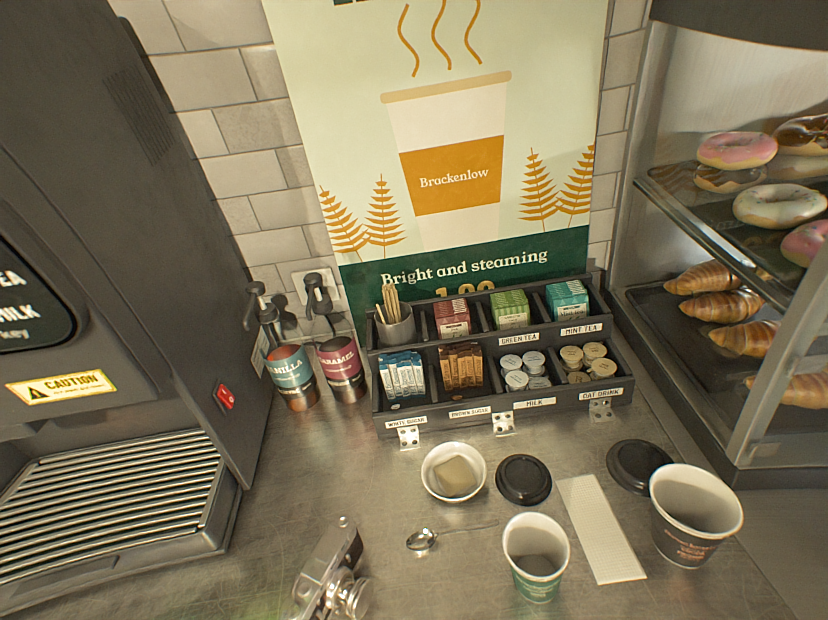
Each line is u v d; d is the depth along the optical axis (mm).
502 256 962
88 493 774
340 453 850
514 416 849
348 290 981
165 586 723
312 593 609
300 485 812
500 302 907
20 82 495
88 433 833
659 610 616
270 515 779
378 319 917
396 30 744
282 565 715
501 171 869
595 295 909
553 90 804
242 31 745
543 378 870
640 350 910
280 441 891
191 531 694
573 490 739
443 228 920
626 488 730
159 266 638
